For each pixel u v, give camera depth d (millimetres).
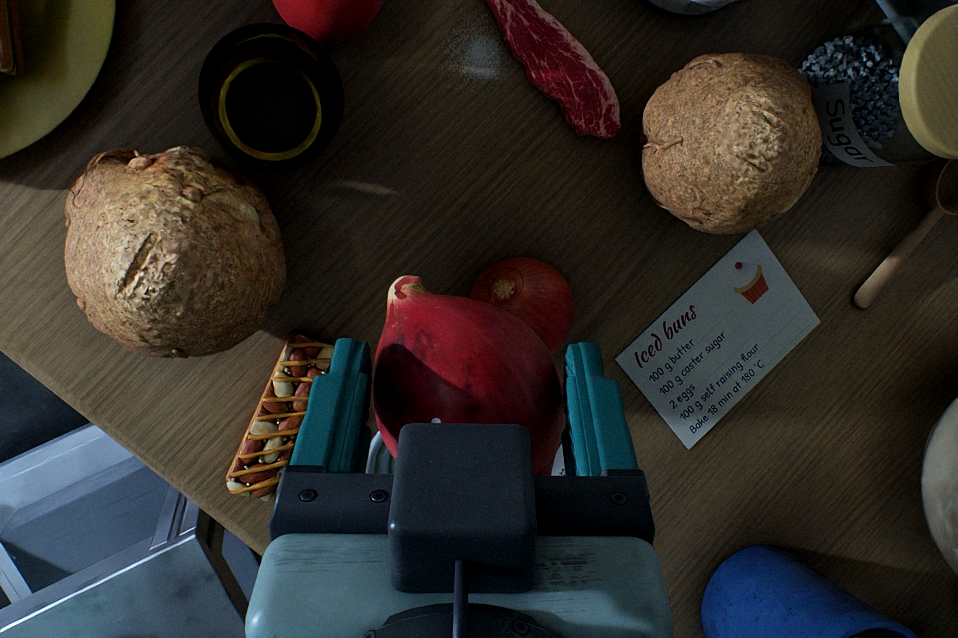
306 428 250
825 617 578
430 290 587
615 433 253
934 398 720
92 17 488
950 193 687
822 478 701
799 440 689
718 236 640
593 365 283
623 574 195
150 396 548
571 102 582
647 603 188
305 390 560
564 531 208
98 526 1184
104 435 1262
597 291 621
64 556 1178
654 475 658
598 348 292
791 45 632
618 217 616
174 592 652
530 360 298
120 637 646
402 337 299
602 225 614
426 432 202
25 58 492
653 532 209
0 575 1264
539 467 305
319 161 553
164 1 514
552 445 307
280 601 185
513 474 191
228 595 664
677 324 641
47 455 1255
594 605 187
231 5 525
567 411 294
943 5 603
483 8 566
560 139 595
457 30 564
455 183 580
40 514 1167
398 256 577
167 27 517
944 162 658
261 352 562
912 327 702
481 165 583
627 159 611
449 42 564
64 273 523
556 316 539
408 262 580
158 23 515
